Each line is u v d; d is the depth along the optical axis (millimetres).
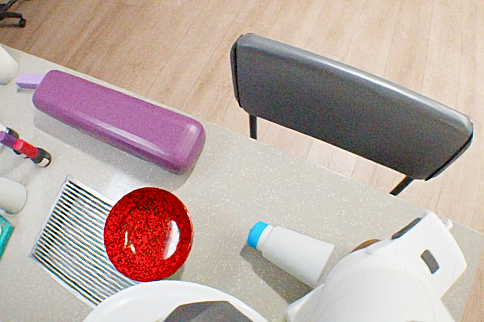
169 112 478
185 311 191
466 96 1288
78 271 492
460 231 411
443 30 1435
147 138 461
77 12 1766
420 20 1470
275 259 395
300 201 461
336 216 447
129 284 477
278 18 1548
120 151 522
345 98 447
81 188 547
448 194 1146
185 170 465
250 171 485
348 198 454
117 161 516
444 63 1363
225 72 1461
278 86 495
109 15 1706
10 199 473
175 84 1468
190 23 1598
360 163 1241
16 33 1801
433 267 212
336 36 1473
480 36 1403
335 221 444
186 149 454
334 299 158
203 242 455
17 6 1925
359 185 459
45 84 527
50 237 481
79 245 508
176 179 493
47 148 542
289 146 1300
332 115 492
